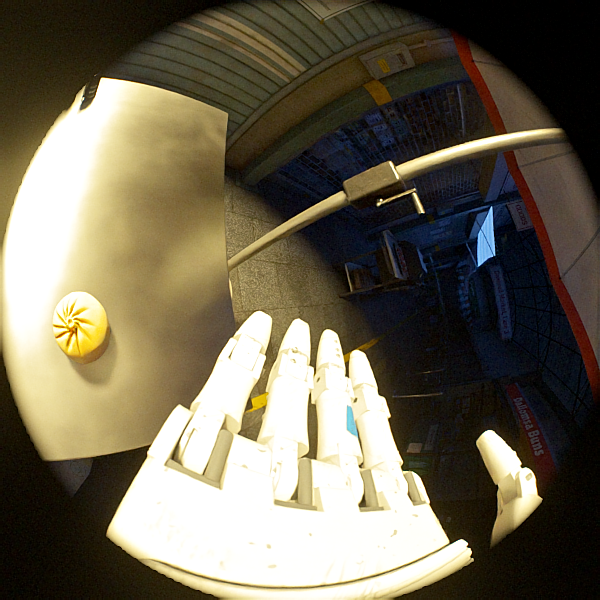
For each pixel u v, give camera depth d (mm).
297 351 85
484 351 6812
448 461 3800
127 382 127
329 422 60
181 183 206
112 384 114
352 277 2501
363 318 2917
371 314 3199
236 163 1489
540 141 121
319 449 53
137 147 148
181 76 504
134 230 156
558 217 434
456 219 3560
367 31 351
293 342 88
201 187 231
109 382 112
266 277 1630
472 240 4565
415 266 1922
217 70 564
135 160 149
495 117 486
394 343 3948
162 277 179
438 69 449
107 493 304
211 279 227
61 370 73
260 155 1423
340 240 2890
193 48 327
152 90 141
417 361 5773
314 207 539
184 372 178
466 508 1872
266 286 1610
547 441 508
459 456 3763
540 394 2416
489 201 2316
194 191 222
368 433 65
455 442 4512
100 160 108
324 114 1012
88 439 72
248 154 1417
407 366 4590
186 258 205
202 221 228
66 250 90
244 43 412
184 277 200
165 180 187
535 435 695
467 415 4419
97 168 107
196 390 182
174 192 198
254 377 59
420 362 6218
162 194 184
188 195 214
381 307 3678
